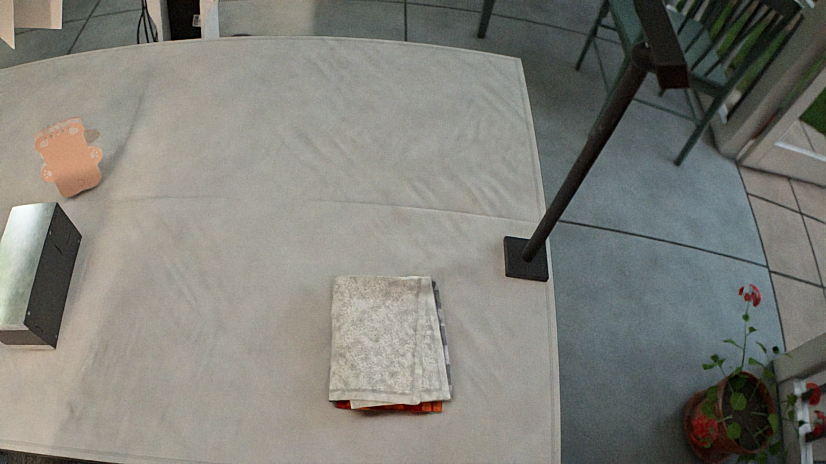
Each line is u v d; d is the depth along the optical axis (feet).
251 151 2.507
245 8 6.205
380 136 2.538
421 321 2.147
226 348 2.262
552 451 2.178
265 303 2.311
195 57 2.692
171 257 2.362
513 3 6.369
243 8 6.206
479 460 2.166
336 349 2.157
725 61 5.336
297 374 2.239
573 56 6.099
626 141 5.729
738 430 3.868
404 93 2.619
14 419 2.176
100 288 2.325
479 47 6.046
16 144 2.554
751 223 5.533
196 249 2.372
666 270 5.290
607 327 5.103
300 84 2.627
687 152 5.401
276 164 2.488
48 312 2.147
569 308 5.140
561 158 5.602
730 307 5.215
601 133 1.471
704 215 5.510
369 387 2.081
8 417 2.177
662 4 1.001
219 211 2.421
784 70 4.014
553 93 5.875
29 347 2.210
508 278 2.358
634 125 5.812
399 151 2.516
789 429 4.752
